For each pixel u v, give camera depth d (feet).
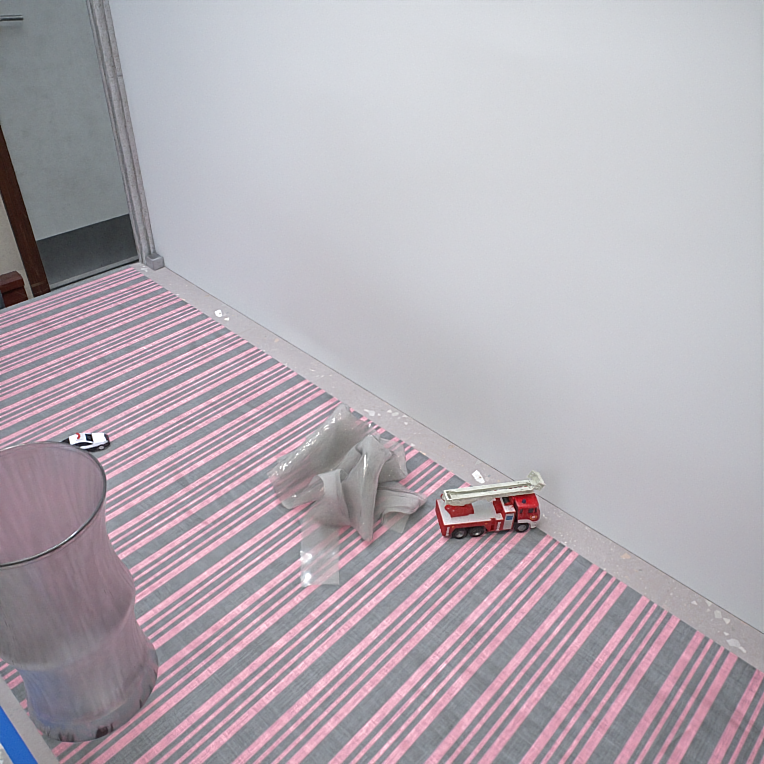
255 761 2.344
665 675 2.653
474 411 3.438
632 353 2.669
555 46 2.355
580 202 2.543
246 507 3.245
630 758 2.402
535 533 3.188
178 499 3.268
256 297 4.389
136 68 4.193
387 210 3.247
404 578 2.960
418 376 3.620
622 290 2.581
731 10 1.964
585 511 3.211
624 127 2.313
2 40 7.717
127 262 10.100
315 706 2.502
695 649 2.747
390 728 2.449
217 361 4.161
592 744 2.434
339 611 2.818
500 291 2.988
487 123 2.669
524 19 2.389
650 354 2.617
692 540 2.861
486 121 2.668
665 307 2.492
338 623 2.774
